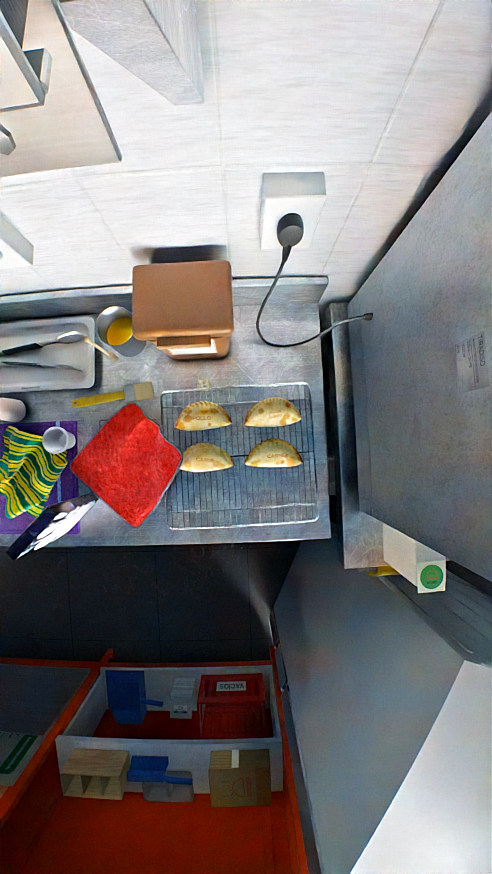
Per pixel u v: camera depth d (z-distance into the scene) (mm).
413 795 394
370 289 419
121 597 1406
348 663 667
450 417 267
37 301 485
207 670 1243
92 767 826
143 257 416
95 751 882
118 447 524
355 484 531
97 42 73
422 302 299
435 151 260
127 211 329
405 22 165
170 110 222
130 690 1237
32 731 898
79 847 729
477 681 402
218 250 410
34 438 510
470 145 212
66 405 542
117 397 533
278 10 161
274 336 545
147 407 541
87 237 367
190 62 126
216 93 211
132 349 514
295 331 545
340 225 366
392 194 315
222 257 427
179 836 769
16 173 60
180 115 227
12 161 58
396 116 229
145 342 539
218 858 711
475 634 569
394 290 353
